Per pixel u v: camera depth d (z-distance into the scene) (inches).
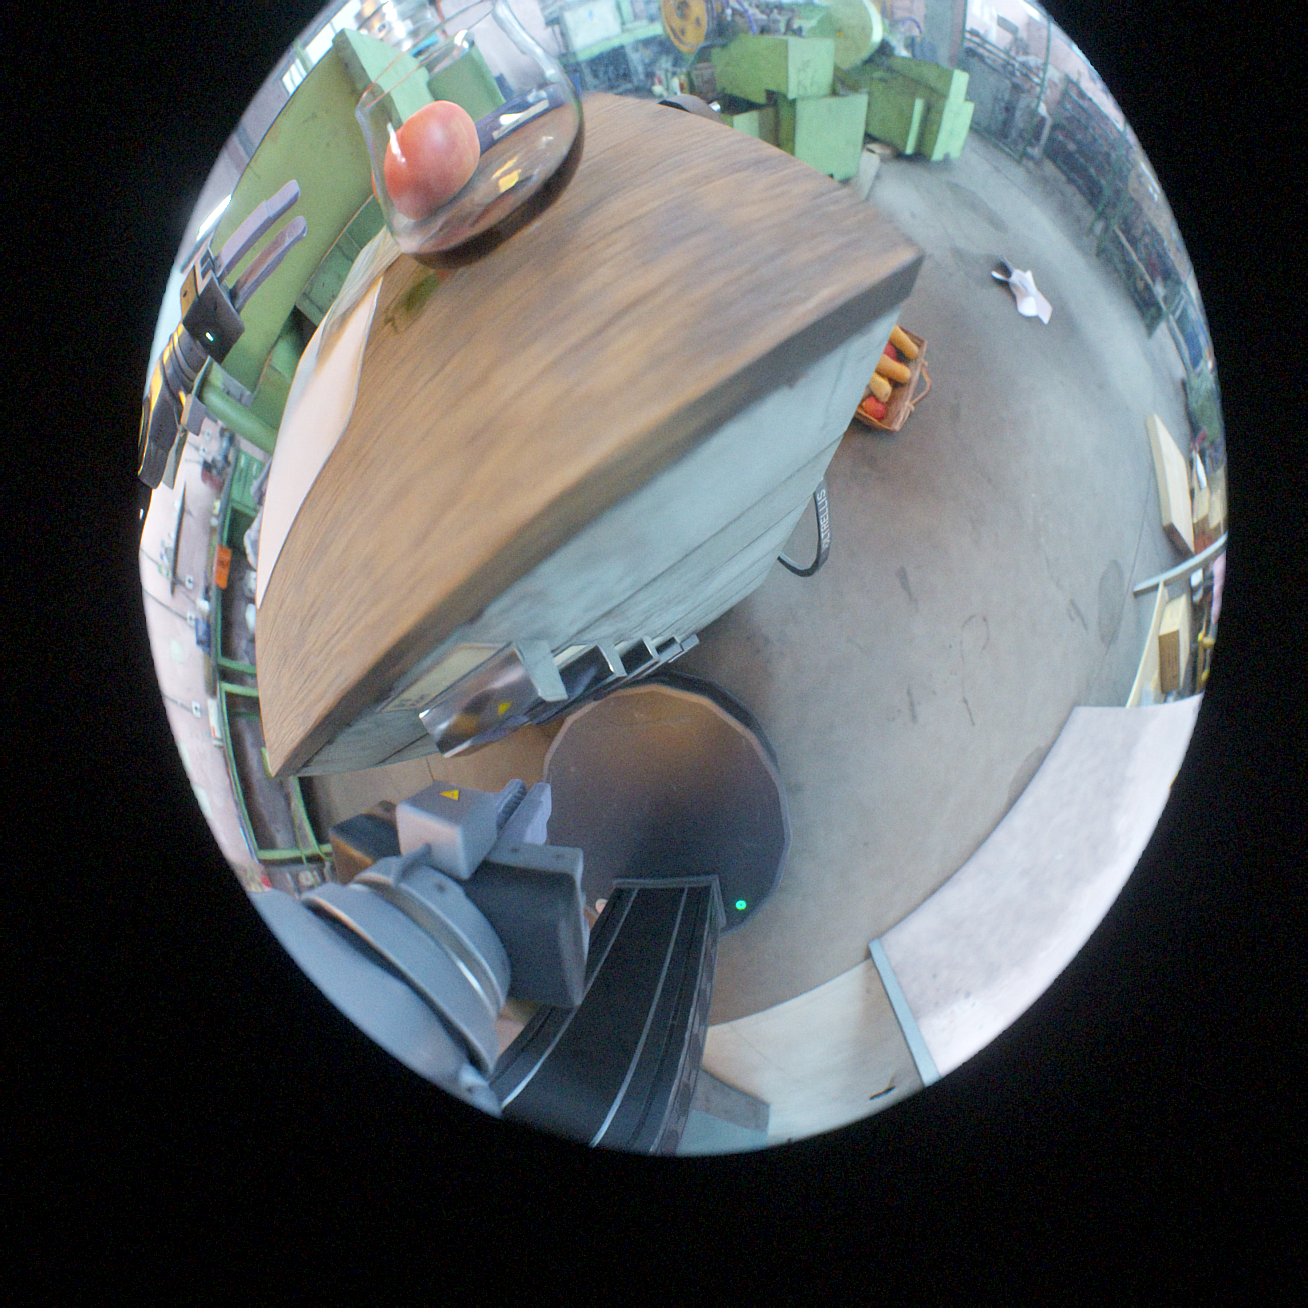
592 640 7.97
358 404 4.39
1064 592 24.77
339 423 4.38
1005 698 24.25
